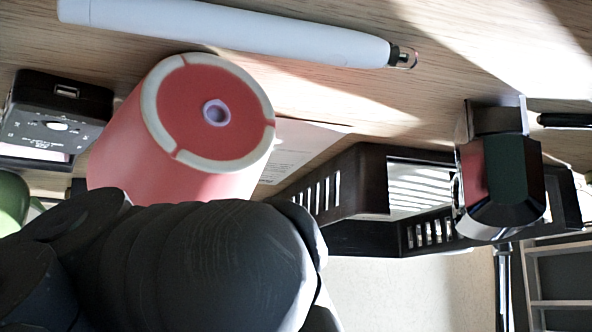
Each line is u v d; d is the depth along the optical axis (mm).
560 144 441
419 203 662
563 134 416
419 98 345
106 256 51
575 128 369
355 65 258
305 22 246
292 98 347
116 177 280
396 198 633
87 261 53
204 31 230
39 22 255
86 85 323
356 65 258
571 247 2044
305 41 243
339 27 253
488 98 345
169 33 228
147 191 270
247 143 272
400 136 423
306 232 51
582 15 246
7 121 329
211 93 277
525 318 2357
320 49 246
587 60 291
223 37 233
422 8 241
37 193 649
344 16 248
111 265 50
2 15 249
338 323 87
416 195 616
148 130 247
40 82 307
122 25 222
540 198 317
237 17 233
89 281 52
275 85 326
